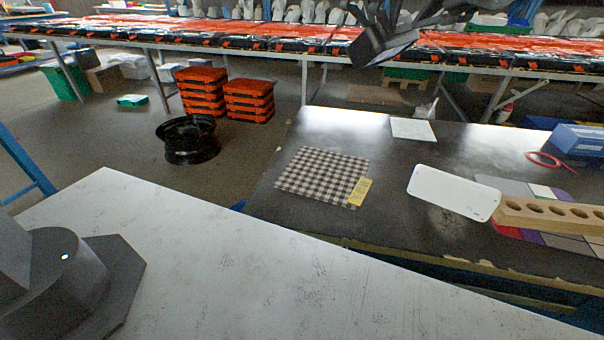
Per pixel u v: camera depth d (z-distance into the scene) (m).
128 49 5.225
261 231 0.422
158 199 0.478
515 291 0.457
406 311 0.322
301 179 0.583
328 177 0.591
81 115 2.627
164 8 4.883
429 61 1.788
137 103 2.810
